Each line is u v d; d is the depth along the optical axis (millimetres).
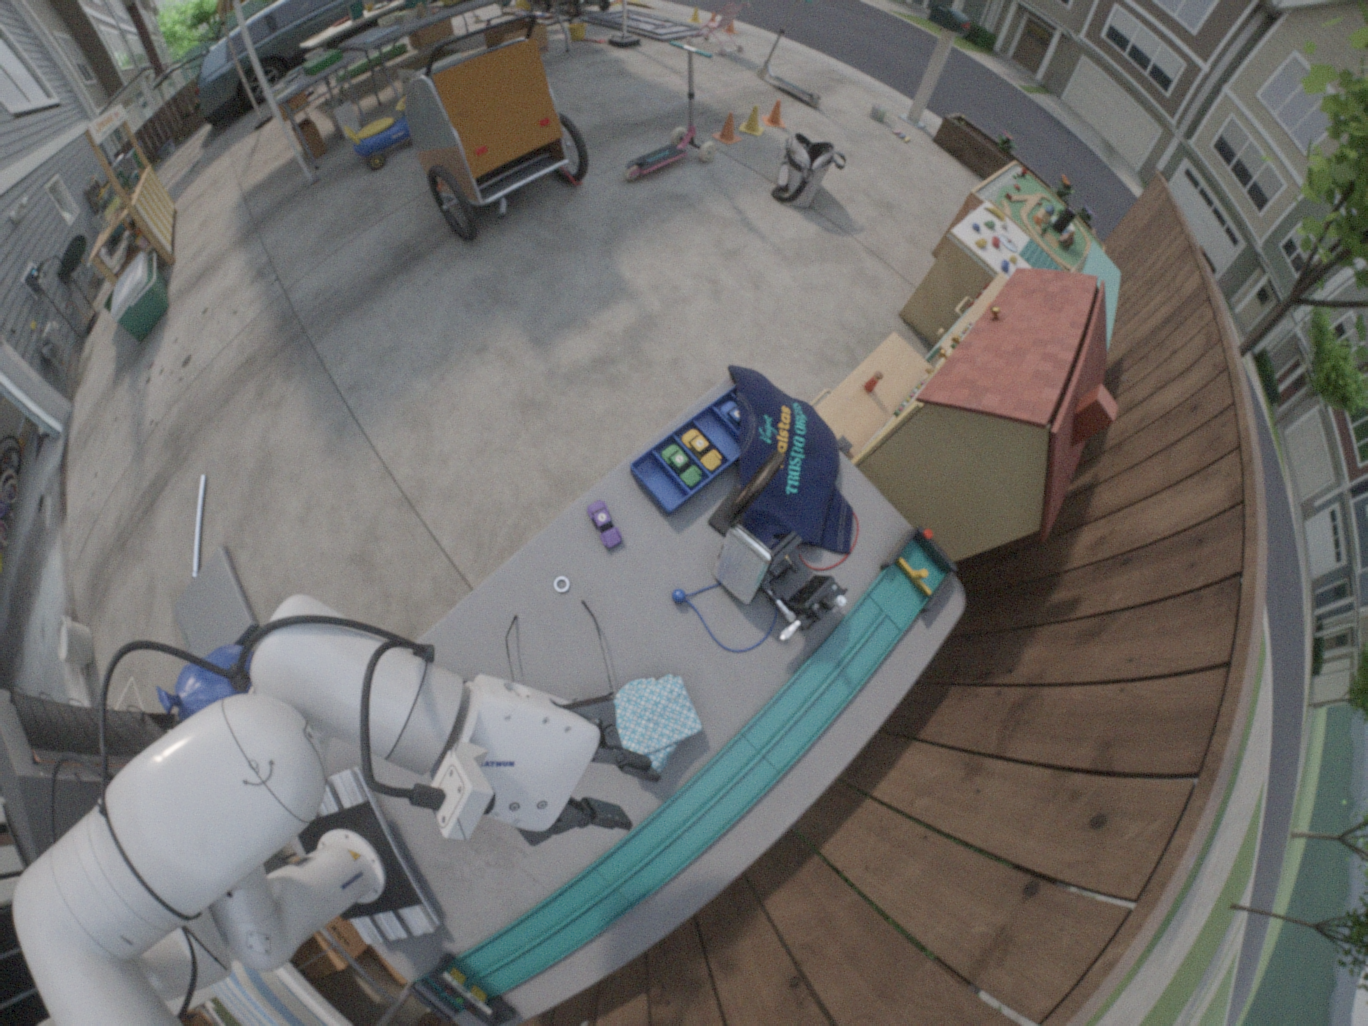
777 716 635
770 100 2391
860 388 1111
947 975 273
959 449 611
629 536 711
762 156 2129
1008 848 375
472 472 1521
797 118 2325
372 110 2392
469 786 199
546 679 646
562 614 674
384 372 1635
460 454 1540
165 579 1345
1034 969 180
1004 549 1037
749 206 1970
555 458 1544
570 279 1781
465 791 198
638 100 2302
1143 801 227
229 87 2247
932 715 787
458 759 218
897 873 506
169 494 1456
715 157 2100
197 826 105
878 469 805
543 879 556
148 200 1497
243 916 227
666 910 547
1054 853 302
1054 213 1620
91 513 1398
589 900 546
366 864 487
